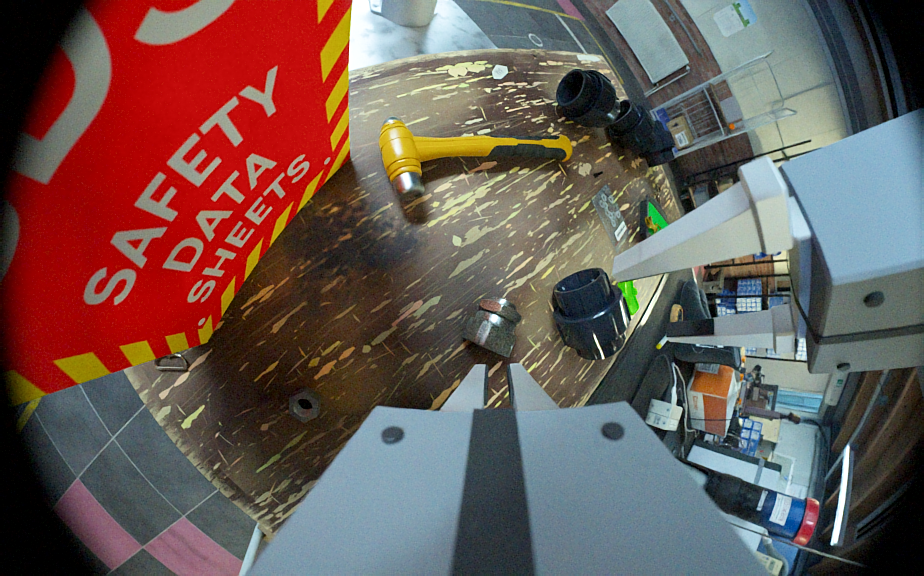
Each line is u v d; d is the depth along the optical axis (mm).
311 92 110
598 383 406
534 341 339
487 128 323
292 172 157
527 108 364
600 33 2256
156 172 50
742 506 301
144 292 69
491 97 331
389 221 258
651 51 2082
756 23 997
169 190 61
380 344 247
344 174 236
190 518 444
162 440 468
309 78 100
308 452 200
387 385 247
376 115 252
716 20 1323
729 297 2652
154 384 126
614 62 2263
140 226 53
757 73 1357
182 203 73
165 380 133
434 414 67
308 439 202
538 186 359
